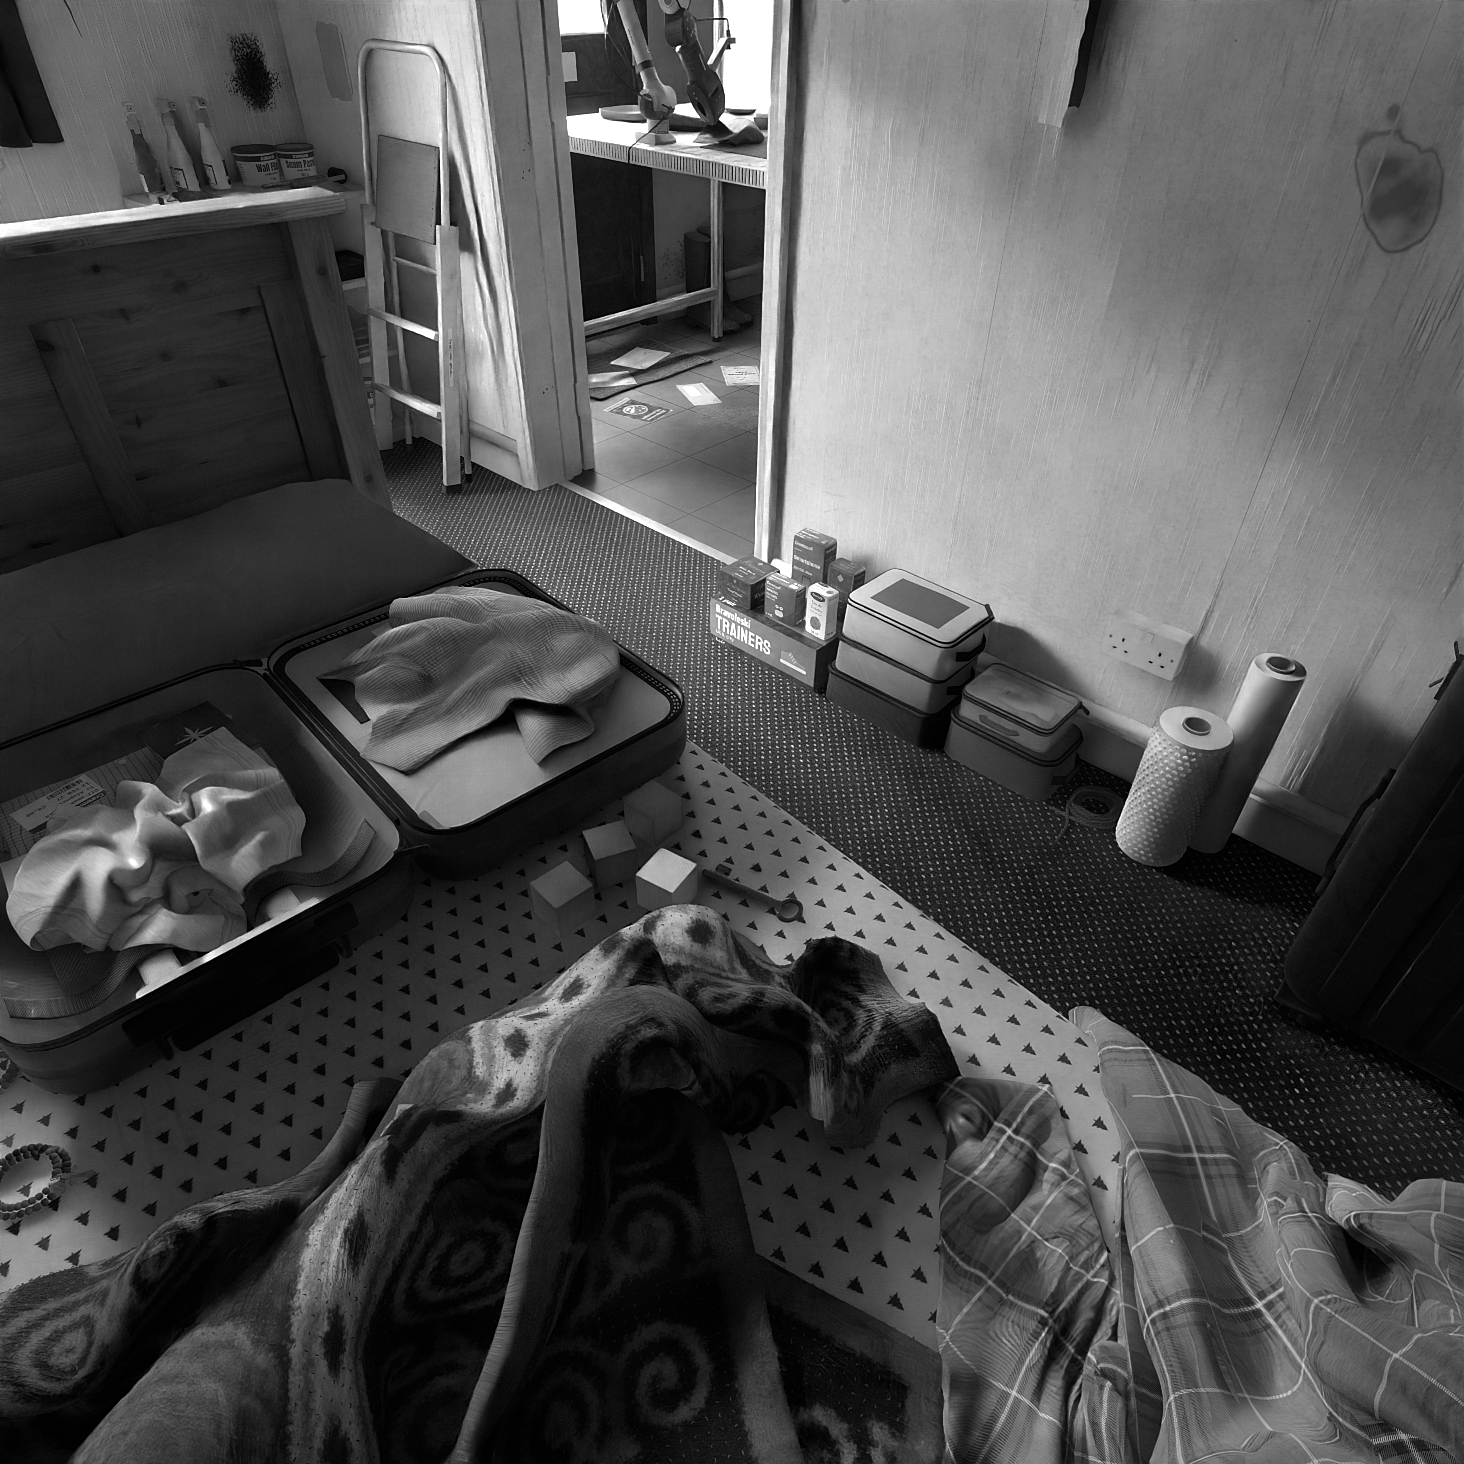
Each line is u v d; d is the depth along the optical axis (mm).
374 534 1555
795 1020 868
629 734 1182
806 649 2162
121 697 1296
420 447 3255
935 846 1844
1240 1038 1528
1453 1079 1363
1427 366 1354
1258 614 1674
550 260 2670
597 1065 800
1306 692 1680
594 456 3222
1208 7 1335
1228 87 1361
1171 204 1476
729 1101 899
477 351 2900
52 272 1444
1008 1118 897
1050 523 1865
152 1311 683
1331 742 1690
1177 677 1833
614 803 1230
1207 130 1401
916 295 1836
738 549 2741
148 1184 845
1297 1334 736
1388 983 1361
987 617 1971
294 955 931
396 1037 962
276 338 1699
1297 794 1776
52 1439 661
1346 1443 635
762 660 2285
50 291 1453
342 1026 970
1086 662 1954
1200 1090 929
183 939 998
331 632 1341
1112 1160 875
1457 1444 578
